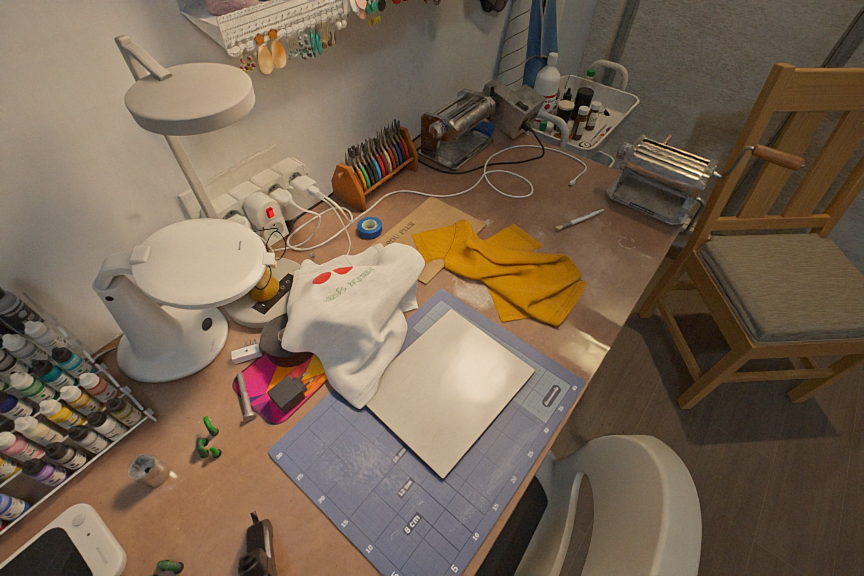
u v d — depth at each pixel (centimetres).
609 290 88.9
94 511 59.6
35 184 59.4
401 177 112.1
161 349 73.8
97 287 62.6
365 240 96.8
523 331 81.9
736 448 142.3
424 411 70.2
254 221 83.6
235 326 81.3
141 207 72.7
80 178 63.4
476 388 73.0
